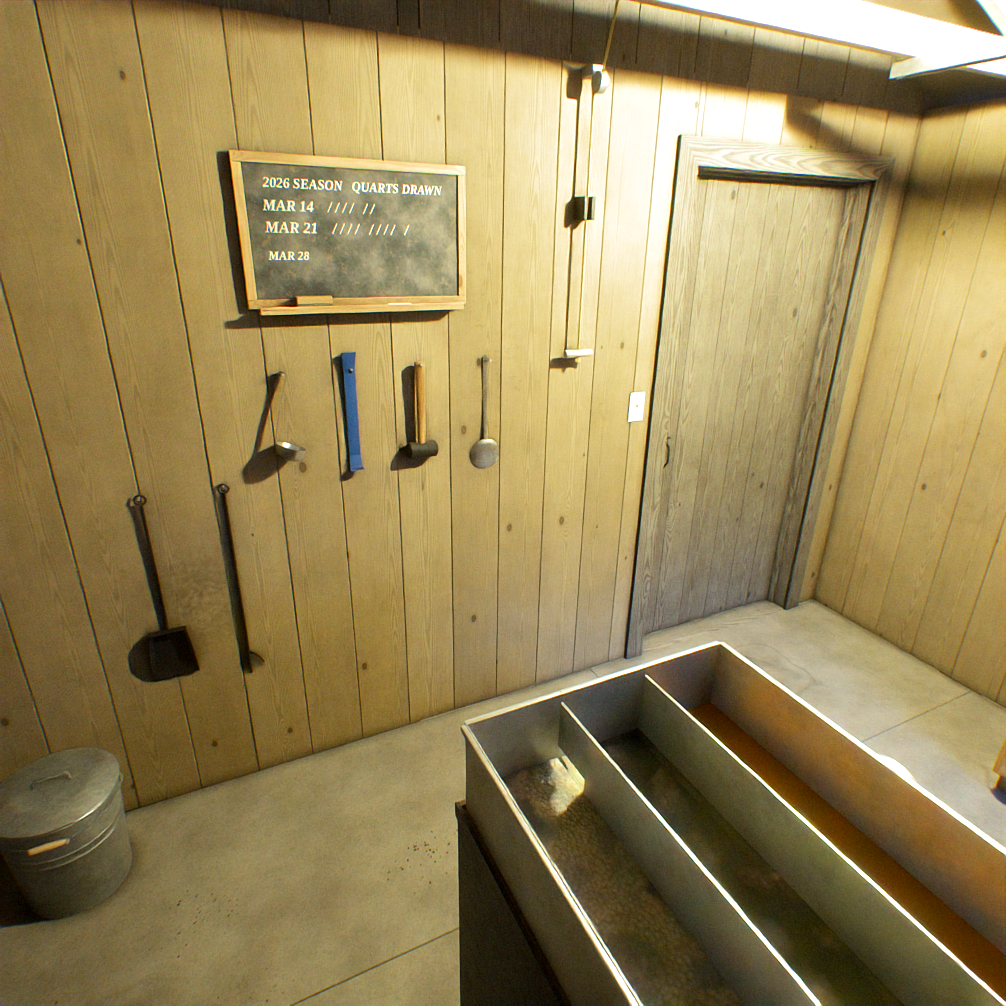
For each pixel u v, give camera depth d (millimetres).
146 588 1950
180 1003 1639
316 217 1792
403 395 2099
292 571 2140
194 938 1790
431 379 2123
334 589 2232
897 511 3042
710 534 3146
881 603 3189
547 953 974
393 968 1728
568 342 2304
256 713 2265
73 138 1518
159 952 1754
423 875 1980
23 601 1813
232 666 2163
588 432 2484
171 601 1997
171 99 1573
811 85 2383
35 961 1726
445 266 1999
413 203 1893
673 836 976
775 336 2880
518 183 2025
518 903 1055
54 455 1724
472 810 1203
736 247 2612
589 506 2614
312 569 2170
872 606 3235
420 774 2349
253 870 1984
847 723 2643
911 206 2775
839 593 3397
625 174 2177
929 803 1028
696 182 2287
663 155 2214
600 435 2513
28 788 1797
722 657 1408
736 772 1126
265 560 2086
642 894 1031
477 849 1165
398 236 1906
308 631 2244
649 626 3182
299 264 1814
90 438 1747
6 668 1854
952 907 1020
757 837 1104
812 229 2758
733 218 2556
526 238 2100
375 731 2527
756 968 851
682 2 1472
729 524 3183
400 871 1990
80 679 1957
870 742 2545
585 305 2283
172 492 1888
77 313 1638
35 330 1612
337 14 1662
